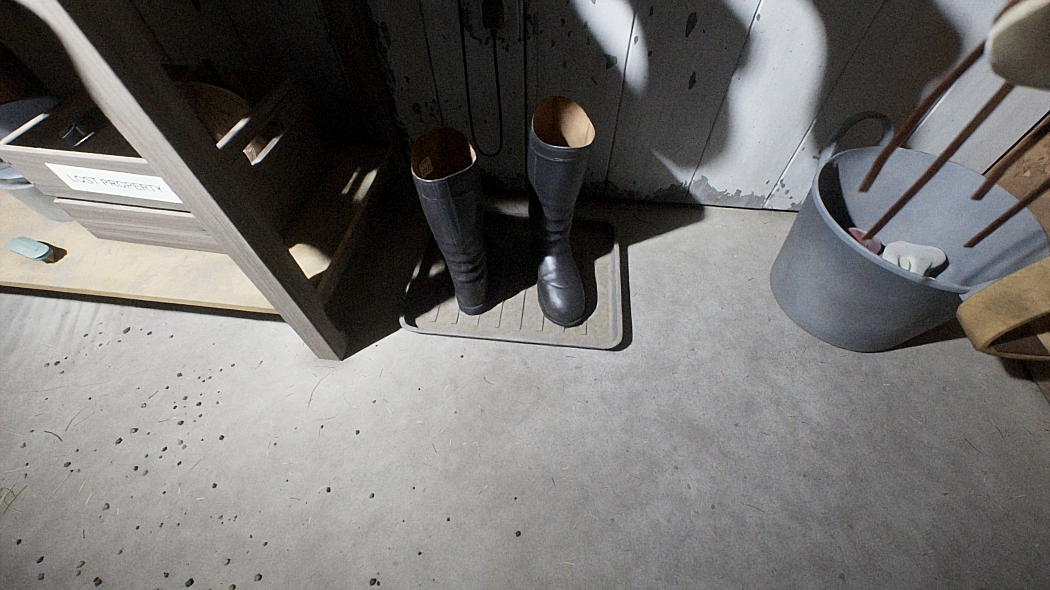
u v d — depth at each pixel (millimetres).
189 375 807
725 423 739
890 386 776
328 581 608
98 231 771
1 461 715
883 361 807
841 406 754
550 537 638
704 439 723
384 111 907
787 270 823
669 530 641
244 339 854
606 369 804
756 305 888
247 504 670
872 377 787
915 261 742
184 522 656
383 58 859
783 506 659
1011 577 601
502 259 967
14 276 740
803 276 776
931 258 750
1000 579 600
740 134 894
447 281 931
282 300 657
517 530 644
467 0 751
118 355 835
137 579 612
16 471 705
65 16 336
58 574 617
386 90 915
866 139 868
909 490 671
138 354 836
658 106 867
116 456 718
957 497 664
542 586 602
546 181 707
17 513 667
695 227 1028
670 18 738
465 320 868
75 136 770
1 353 841
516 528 646
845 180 837
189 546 637
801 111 839
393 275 949
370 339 850
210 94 704
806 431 729
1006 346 552
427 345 840
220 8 821
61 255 769
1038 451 704
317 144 852
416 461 707
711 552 624
